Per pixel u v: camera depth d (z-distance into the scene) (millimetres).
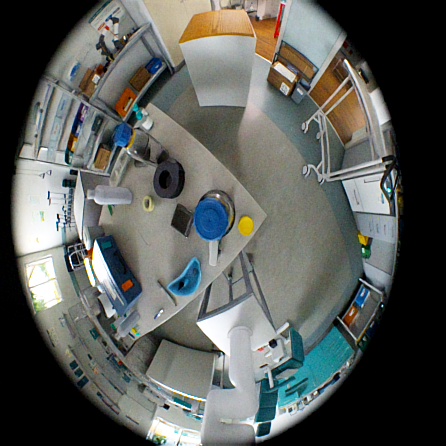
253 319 322
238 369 171
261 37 876
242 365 180
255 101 1029
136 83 975
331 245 830
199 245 374
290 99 913
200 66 638
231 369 183
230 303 368
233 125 1099
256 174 1067
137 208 430
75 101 444
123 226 456
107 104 976
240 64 566
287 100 926
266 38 854
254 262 1086
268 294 1046
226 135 1120
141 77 964
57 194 702
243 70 615
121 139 191
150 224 415
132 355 845
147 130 416
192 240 379
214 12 325
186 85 1206
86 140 963
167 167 338
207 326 362
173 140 387
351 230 697
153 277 423
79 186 521
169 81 1266
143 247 428
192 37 379
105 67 461
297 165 956
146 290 439
